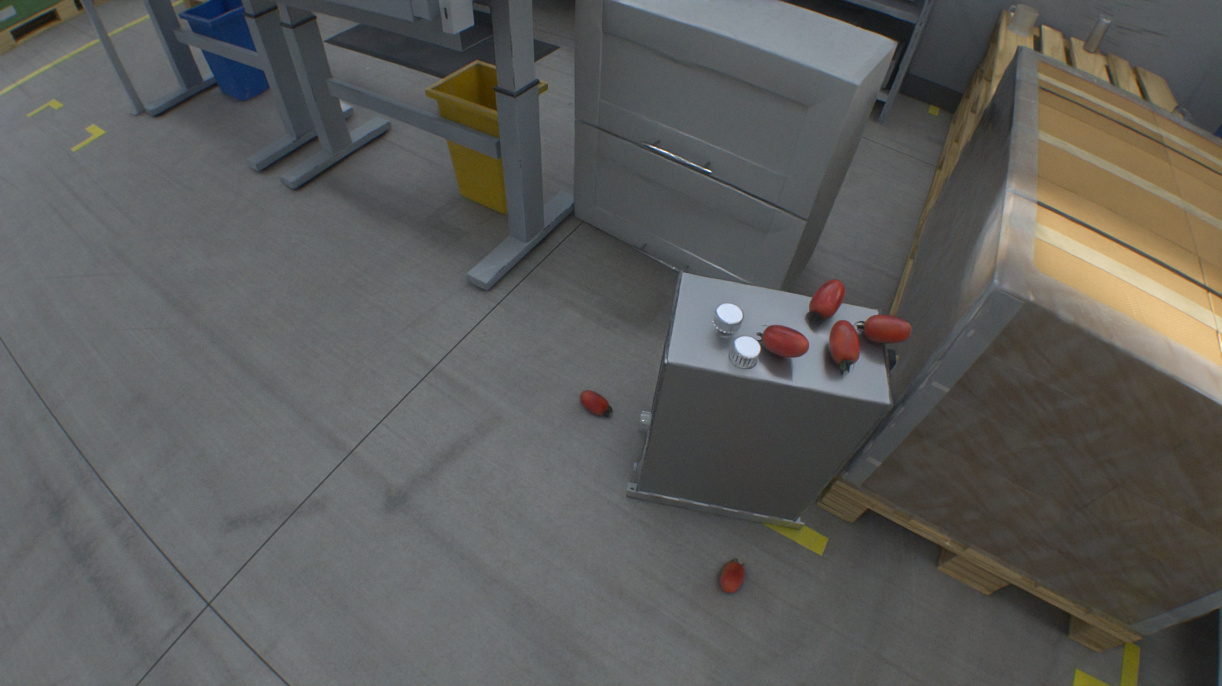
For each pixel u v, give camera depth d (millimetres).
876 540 1289
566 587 1196
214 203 1935
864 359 926
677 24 1256
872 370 913
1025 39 1965
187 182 2014
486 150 1636
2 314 1562
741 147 1385
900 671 1105
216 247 1790
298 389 1463
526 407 1471
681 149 1493
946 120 2612
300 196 1970
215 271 1720
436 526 1262
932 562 1257
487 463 1367
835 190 1585
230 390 1447
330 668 1056
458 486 1325
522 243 1783
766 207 1451
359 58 2682
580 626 1147
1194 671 1069
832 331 914
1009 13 1980
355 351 1552
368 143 2193
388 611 1138
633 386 1529
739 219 1531
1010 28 2008
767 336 900
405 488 1313
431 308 1663
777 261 1545
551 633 1135
